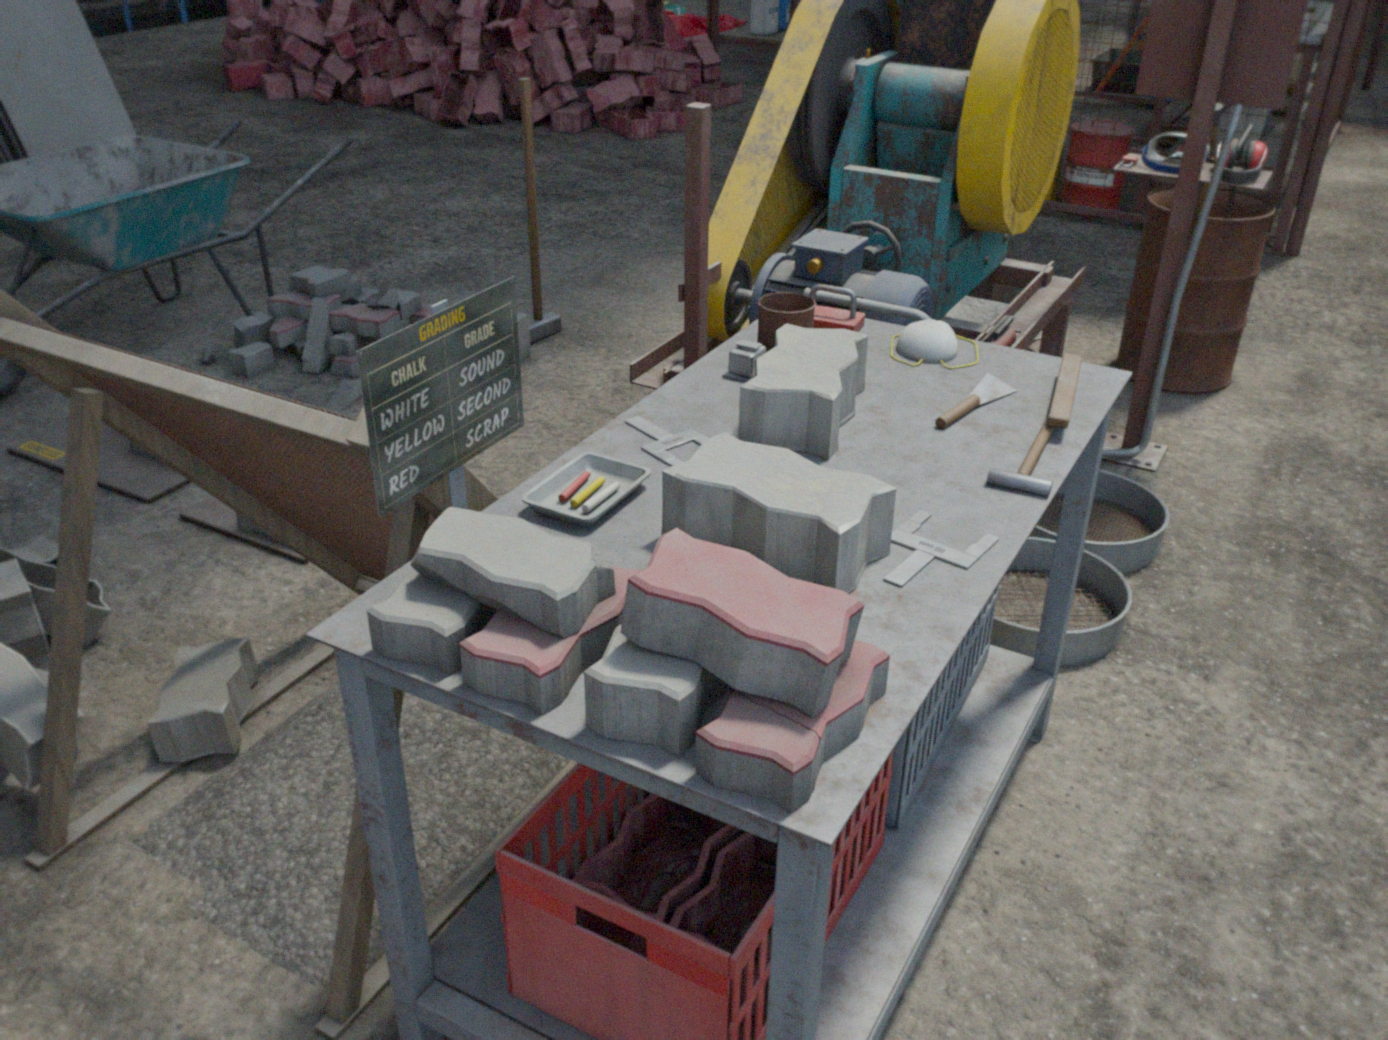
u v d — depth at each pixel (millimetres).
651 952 1546
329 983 1903
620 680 1259
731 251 2854
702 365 2156
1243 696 2647
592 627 1378
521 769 2372
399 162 6429
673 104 7506
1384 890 2177
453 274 4933
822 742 1241
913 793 2089
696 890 1826
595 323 4488
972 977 2008
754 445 1662
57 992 1965
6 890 2147
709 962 1496
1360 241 5422
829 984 1789
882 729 1316
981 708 2337
